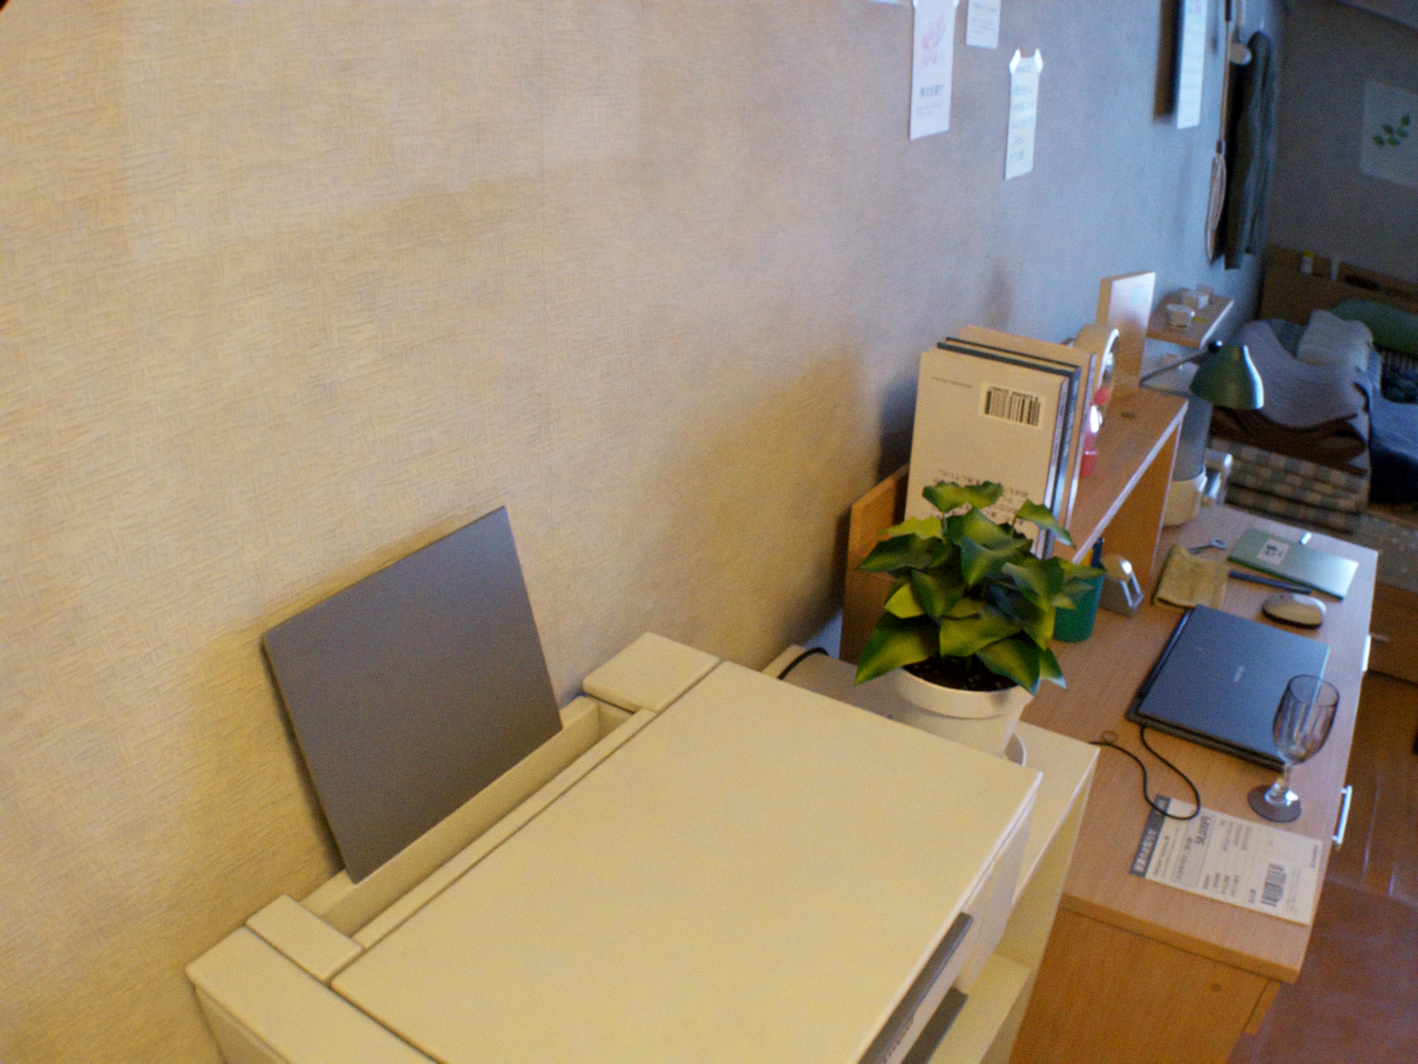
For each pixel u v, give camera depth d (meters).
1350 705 1.382
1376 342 3.751
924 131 1.065
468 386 0.632
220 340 0.480
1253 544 1.796
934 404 1.037
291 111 0.474
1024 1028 1.196
